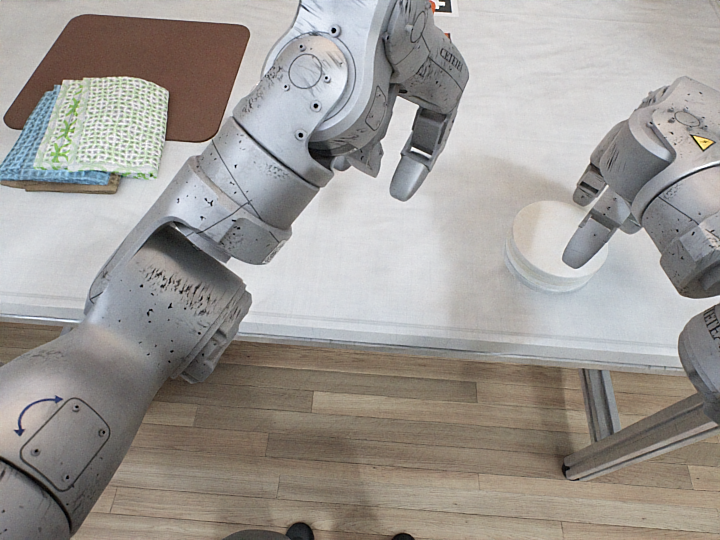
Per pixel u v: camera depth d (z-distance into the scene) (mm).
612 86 709
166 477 1149
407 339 501
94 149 567
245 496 1133
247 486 1143
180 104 659
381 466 1174
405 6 216
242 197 227
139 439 1194
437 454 1193
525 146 638
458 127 654
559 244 507
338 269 529
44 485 162
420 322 497
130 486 1137
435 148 369
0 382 176
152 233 230
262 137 220
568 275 487
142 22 758
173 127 635
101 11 777
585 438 1223
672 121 287
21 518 151
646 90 706
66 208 564
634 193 309
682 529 1118
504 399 1270
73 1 790
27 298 500
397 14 216
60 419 174
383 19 213
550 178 608
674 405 778
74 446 173
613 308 512
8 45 724
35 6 780
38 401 173
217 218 224
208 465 1166
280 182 228
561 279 490
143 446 1185
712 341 237
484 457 1192
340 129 224
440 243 551
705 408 242
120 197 575
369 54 218
